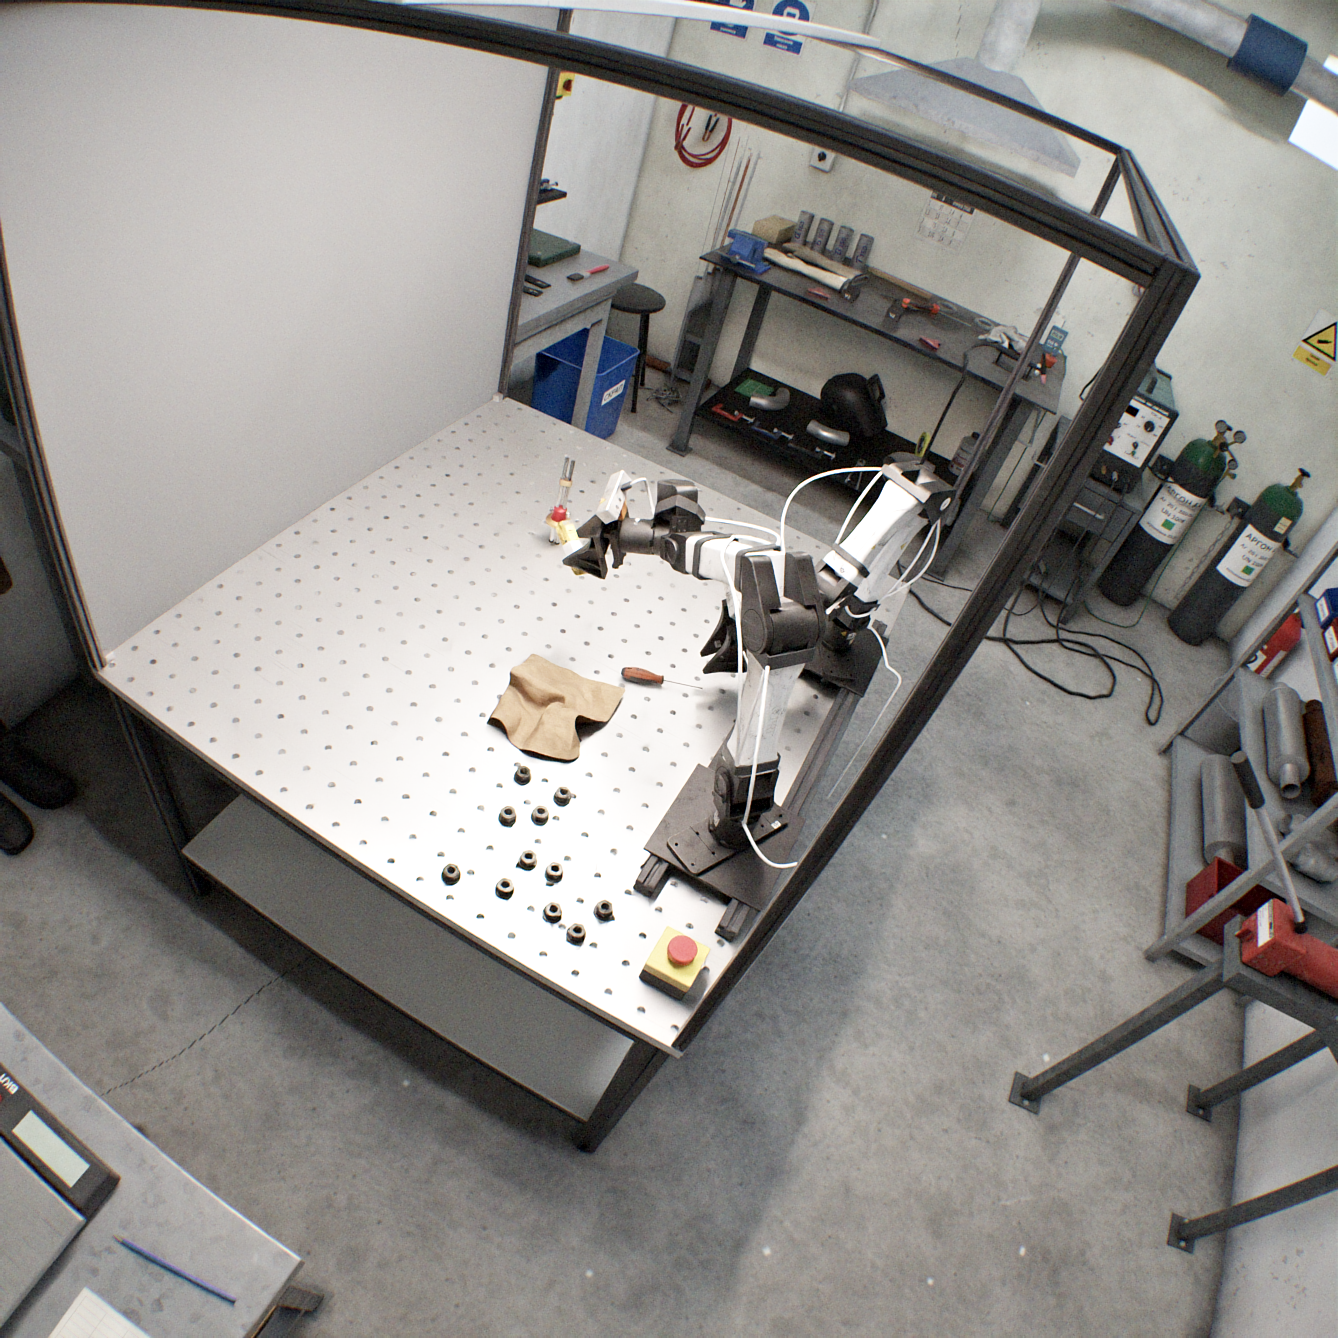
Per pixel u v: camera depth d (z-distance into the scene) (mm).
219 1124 1476
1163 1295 1570
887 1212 1657
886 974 2098
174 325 1094
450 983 1603
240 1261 750
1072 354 3306
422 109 1298
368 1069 1647
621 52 399
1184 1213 1734
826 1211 1639
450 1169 1545
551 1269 1447
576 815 1304
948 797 2579
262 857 1682
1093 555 3789
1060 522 3032
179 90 870
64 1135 743
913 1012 2034
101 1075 1463
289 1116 1532
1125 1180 1786
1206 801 2545
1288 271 2681
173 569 1349
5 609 1780
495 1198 1525
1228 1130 1922
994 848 2474
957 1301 1528
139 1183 773
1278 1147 1727
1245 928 1327
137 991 1612
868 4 2790
